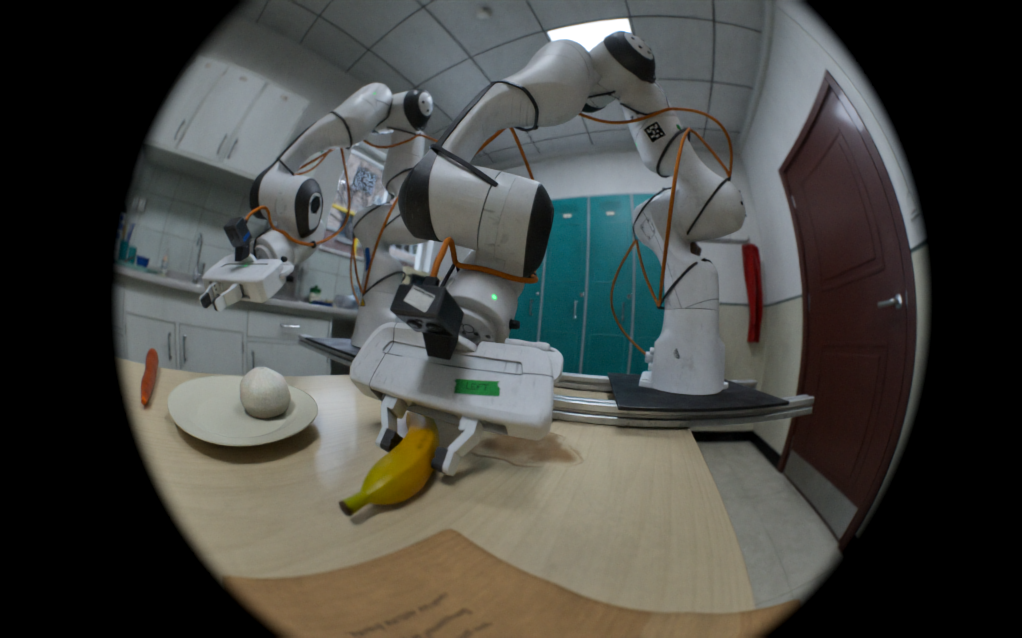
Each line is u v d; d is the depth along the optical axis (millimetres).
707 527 91
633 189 2105
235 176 620
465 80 1565
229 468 61
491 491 159
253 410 134
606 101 383
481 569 77
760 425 1261
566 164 2436
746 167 1558
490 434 271
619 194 1639
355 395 310
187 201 403
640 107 356
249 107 505
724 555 59
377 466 126
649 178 2044
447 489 153
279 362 826
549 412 177
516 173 2693
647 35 910
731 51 703
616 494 155
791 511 403
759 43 470
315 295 1326
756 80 804
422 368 212
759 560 265
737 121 1334
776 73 528
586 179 2321
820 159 506
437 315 163
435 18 907
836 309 574
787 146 804
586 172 2329
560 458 222
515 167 2712
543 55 256
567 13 885
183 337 325
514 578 73
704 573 53
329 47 864
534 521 127
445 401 187
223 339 549
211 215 616
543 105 279
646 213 456
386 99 422
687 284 374
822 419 540
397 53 1168
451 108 1905
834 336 578
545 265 1821
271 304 778
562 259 1770
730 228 339
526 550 98
